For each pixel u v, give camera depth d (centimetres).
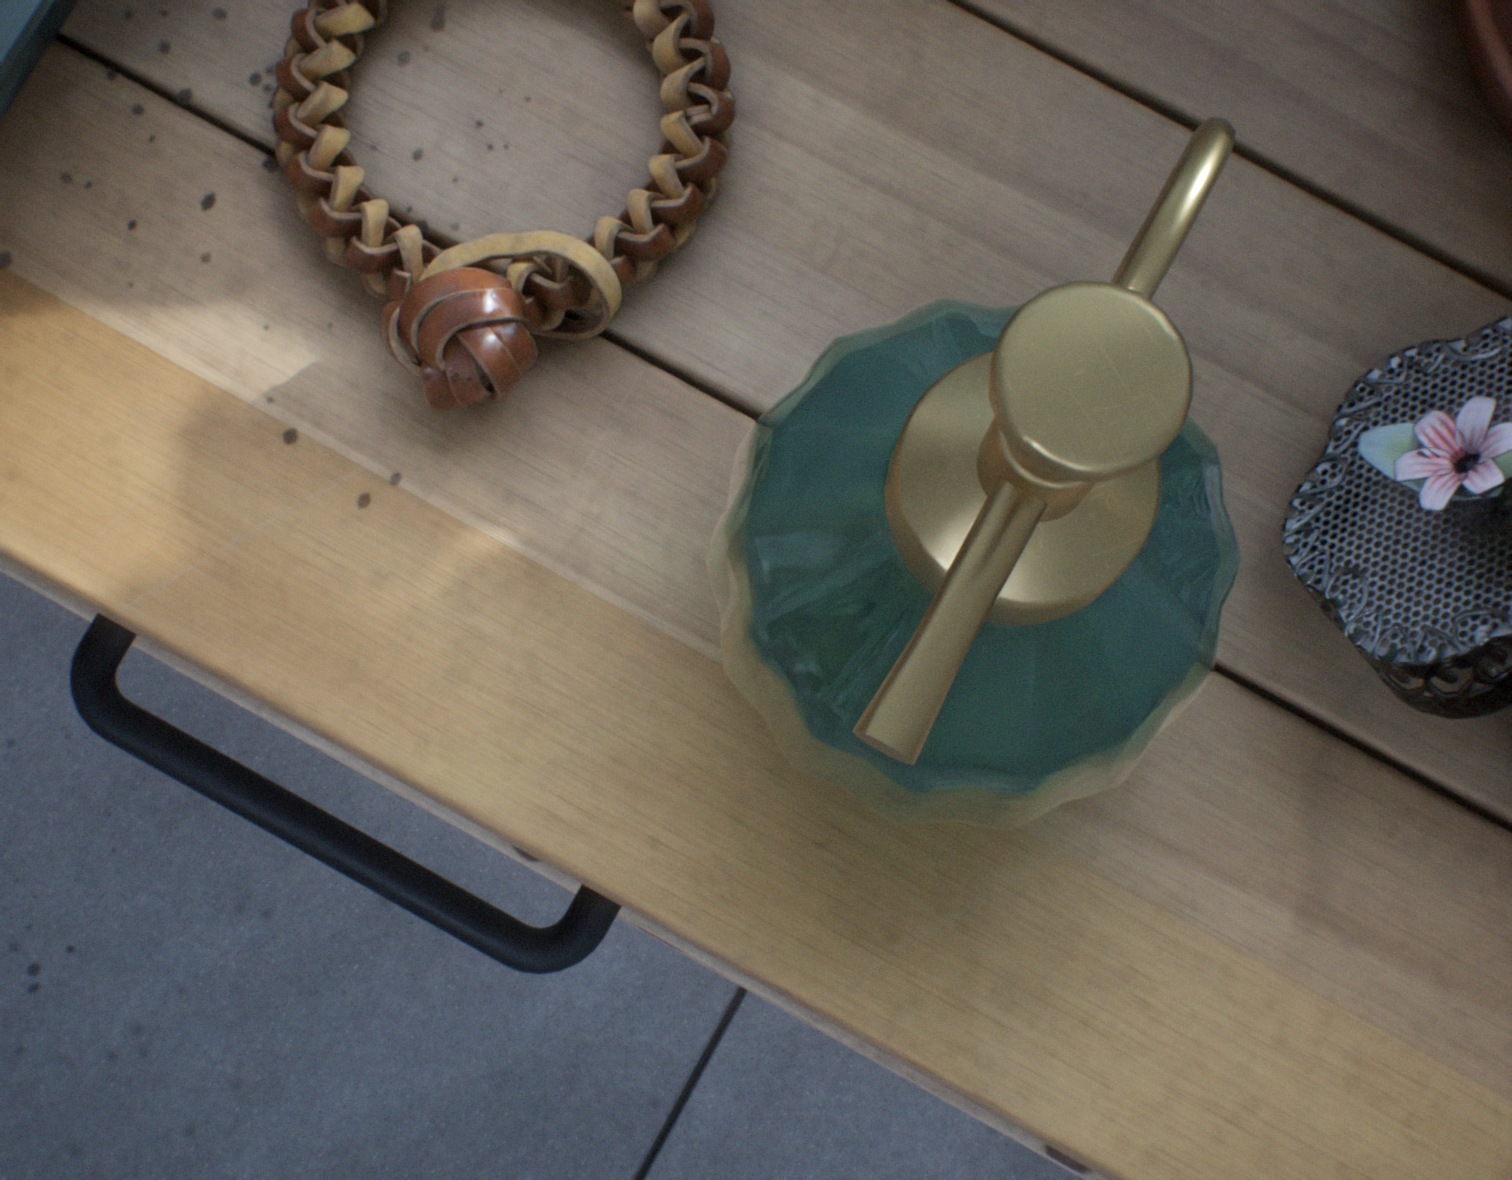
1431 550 39.8
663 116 43.7
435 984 115.1
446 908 48.8
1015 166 44.2
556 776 42.0
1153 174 44.3
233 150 43.8
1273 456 43.4
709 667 42.4
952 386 32.7
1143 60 44.6
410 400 43.1
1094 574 32.4
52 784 116.2
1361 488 41.2
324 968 115.0
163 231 43.5
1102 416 27.6
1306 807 42.3
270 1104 113.9
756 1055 114.9
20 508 42.5
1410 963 41.9
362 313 43.3
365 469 42.8
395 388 43.1
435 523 42.7
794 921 41.7
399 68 44.2
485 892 115.9
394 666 42.2
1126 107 44.5
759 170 44.0
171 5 44.3
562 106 44.1
